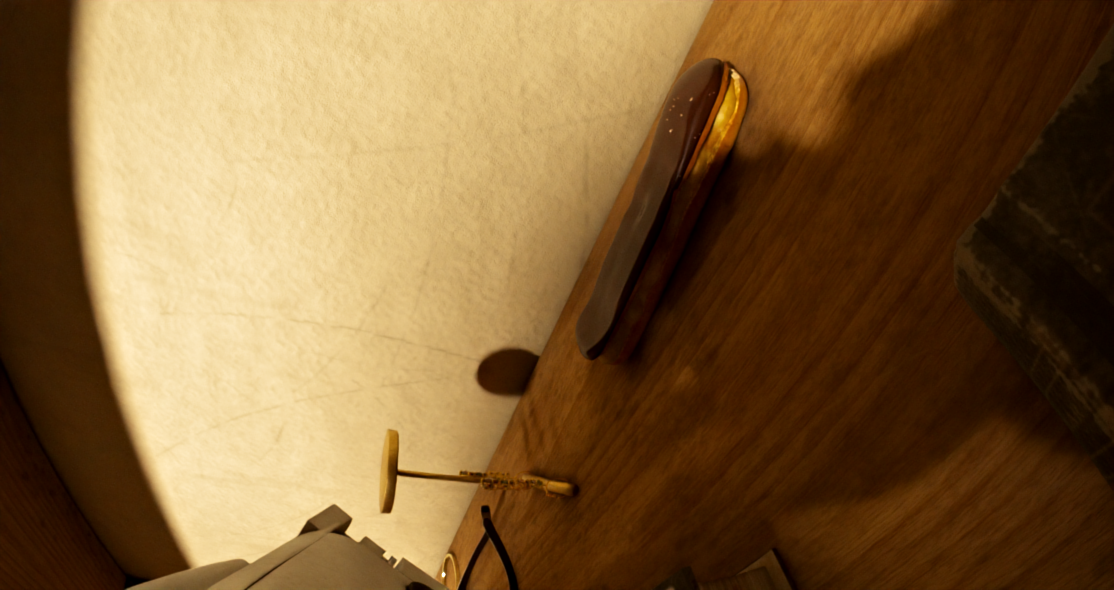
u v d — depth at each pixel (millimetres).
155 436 267
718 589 107
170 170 178
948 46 91
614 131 238
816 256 128
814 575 102
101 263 187
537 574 246
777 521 119
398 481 361
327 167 207
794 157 142
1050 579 52
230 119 177
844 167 122
